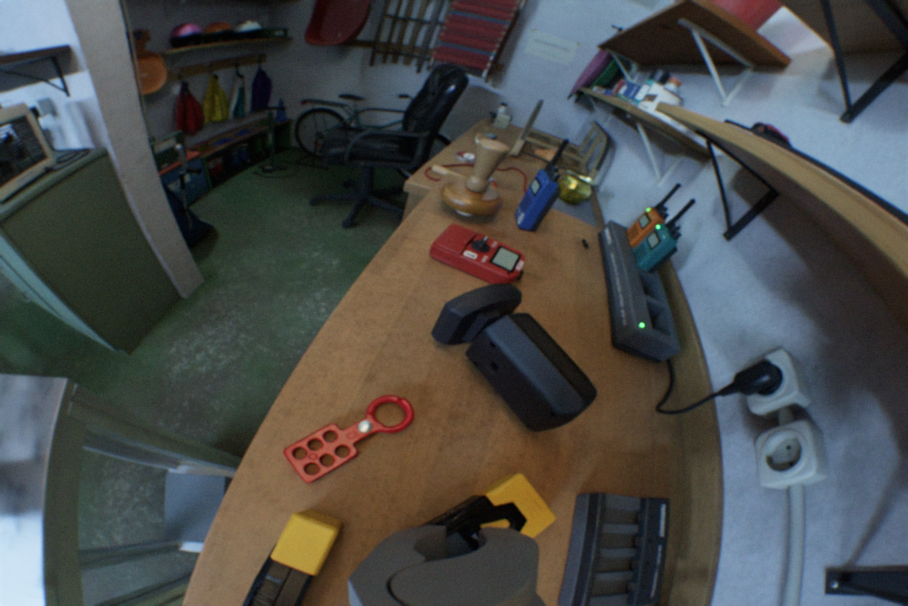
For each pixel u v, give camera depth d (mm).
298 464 218
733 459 260
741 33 156
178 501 619
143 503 734
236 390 1065
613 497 242
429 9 1018
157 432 354
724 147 233
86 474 690
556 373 232
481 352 275
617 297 409
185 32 612
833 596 72
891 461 84
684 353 389
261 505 201
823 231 179
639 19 764
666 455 315
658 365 394
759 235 299
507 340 249
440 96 1063
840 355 165
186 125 1257
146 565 612
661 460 309
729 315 340
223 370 1090
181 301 1191
